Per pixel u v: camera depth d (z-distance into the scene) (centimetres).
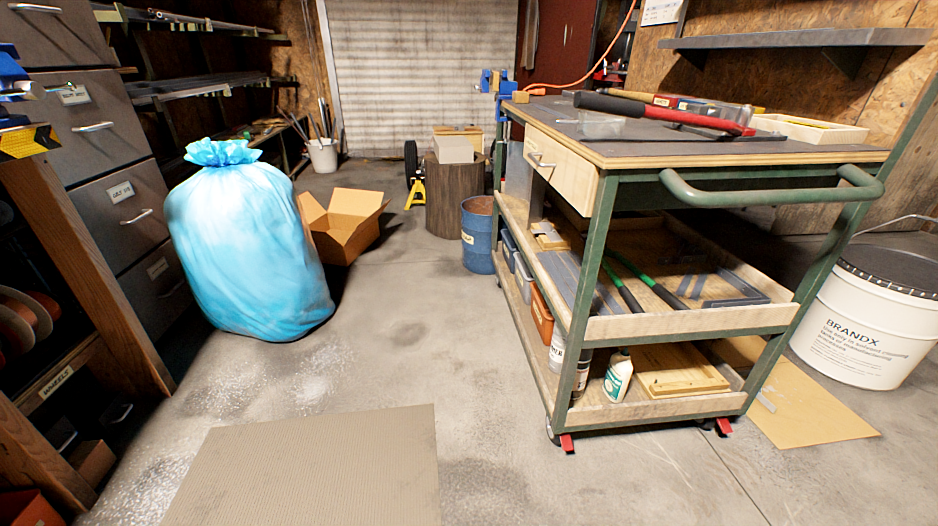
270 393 121.0
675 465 100.6
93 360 108.6
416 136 389.6
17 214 95.7
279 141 302.2
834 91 70.8
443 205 212.4
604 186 60.7
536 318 122.9
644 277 94.9
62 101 103.4
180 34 251.6
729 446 105.6
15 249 93.6
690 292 92.2
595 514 89.7
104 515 88.8
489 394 121.1
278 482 95.7
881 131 63.9
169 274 142.9
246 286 122.2
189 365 131.5
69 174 104.7
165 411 114.7
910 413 115.7
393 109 373.1
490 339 144.5
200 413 114.1
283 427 109.7
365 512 89.6
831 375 127.6
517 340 144.1
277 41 336.8
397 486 94.9
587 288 71.1
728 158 59.9
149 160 135.5
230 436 107.0
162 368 116.0
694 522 88.3
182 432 108.4
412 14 336.0
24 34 94.6
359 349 139.2
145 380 114.6
